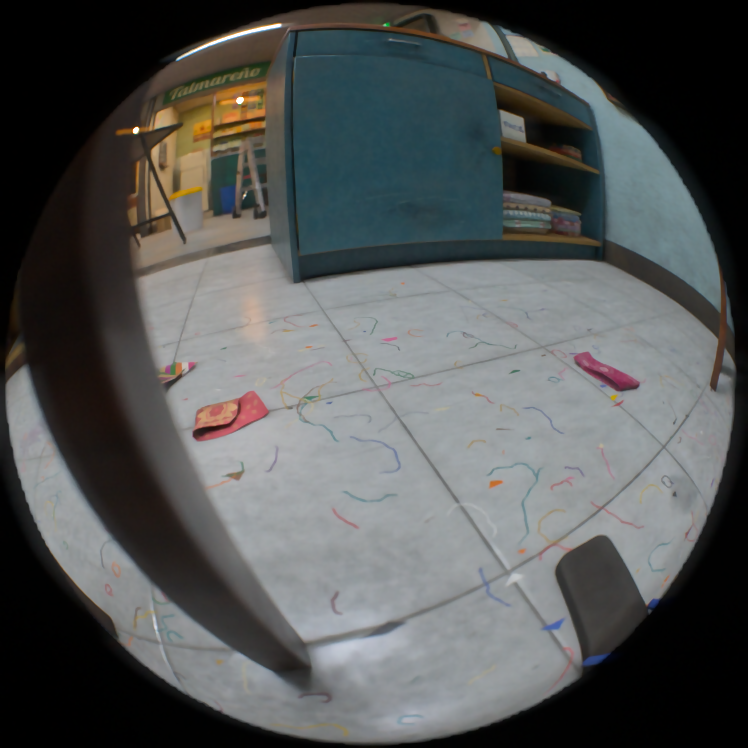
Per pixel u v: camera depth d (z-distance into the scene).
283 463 0.375
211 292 0.923
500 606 0.218
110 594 0.186
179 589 0.091
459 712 0.126
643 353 0.553
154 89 2.122
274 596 0.238
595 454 0.350
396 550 0.280
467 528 0.294
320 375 0.525
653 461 0.316
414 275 0.934
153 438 0.073
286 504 0.326
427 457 0.376
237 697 0.133
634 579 0.189
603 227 1.190
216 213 4.045
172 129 1.560
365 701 0.150
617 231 1.140
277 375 0.529
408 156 0.823
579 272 1.047
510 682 0.145
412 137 0.796
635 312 0.750
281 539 0.290
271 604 0.153
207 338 0.658
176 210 2.633
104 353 0.053
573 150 1.018
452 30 1.293
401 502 0.326
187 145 5.101
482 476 0.347
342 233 0.876
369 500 0.330
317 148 0.742
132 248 0.069
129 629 0.156
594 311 0.733
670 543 0.198
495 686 0.146
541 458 0.359
